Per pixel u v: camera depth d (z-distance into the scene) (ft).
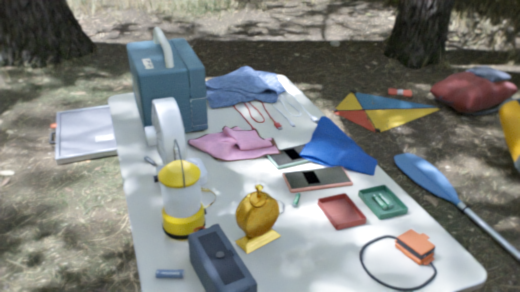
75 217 6.664
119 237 6.311
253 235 2.819
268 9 16.309
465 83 9.499
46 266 5.852
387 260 2.820
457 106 9.376
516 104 7.483
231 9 16.274
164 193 2.811
